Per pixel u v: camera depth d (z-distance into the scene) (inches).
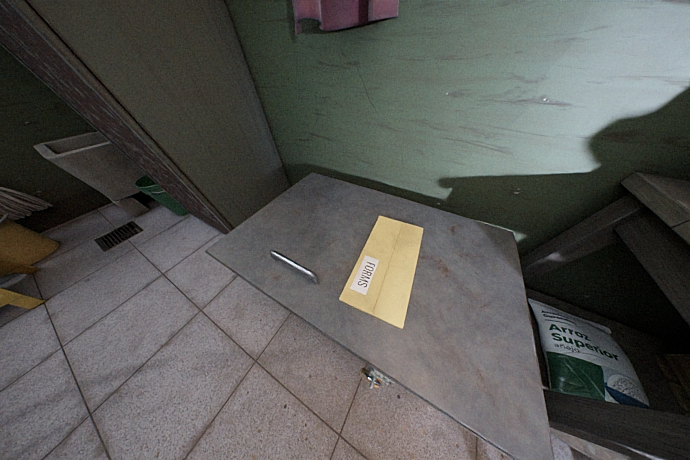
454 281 12.89
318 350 24.15
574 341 17.15
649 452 7.58
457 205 21.62
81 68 12.16
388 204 19.51
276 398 20.63
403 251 14.52
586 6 8.91
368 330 10.67
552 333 18.37
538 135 13.48
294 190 21.71
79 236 40.16
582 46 9.81
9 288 30.75
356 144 22.54
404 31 13.04
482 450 17.54
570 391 15.18
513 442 7.36
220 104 20.69
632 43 8.98
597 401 9.89
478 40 11.60
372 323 10.95
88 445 17.82
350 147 23.33
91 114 20.01
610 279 18.46
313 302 11.93
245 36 19.19
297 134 26.24
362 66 16.03
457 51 12.45
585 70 10.33
